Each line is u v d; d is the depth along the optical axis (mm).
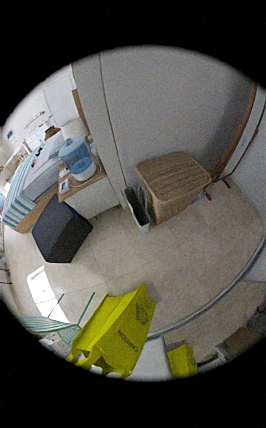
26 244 890
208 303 717
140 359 220
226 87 184
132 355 130
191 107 379
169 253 964
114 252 962
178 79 191
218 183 1299
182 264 921
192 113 425
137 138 489
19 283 545
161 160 648
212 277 849
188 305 744
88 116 259
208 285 818
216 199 1195
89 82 114
